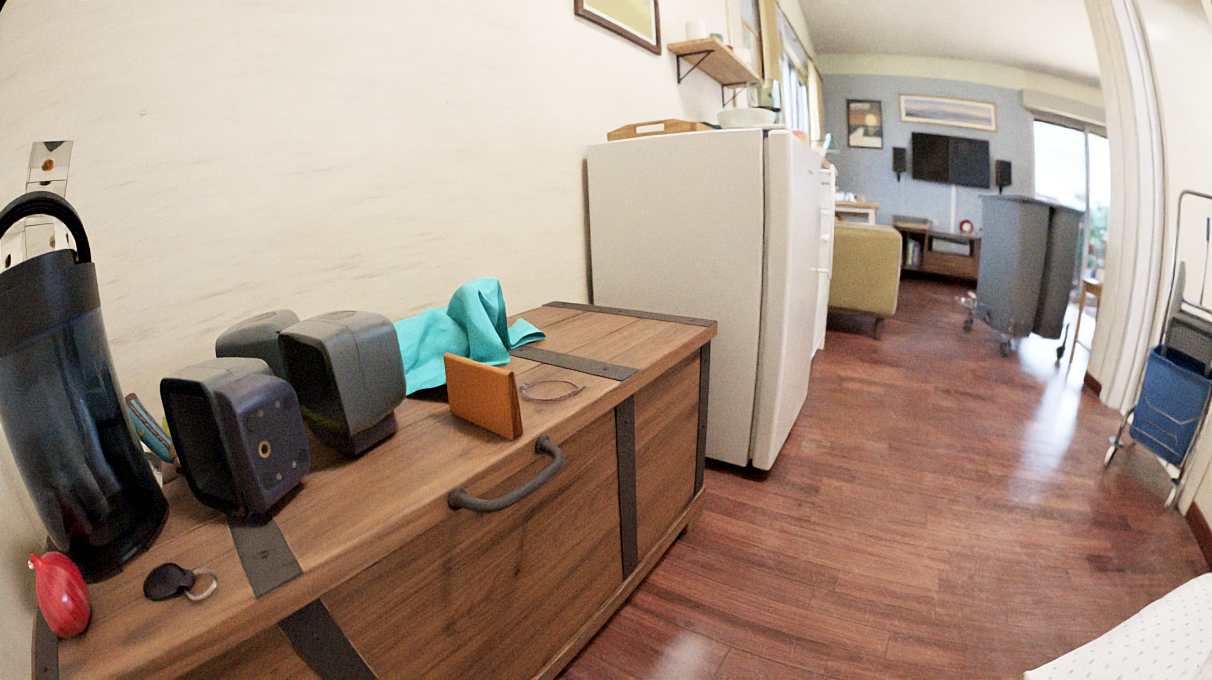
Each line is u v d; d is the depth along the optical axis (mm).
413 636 313
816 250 1148
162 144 299
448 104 700
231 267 441
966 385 1455
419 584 319
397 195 661
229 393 226
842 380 1604
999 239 1714
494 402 402
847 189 4396
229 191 413
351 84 530
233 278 446
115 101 205
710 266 946
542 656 492
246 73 374
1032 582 524
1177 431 470
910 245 3825
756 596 692
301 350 368
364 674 261
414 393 511
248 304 473
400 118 626
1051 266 1510
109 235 259
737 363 977
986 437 1073
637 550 678
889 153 3972
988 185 3346
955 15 2462
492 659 407
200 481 250
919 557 700
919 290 3395
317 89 483
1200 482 334
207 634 145
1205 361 406
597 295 1147
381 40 544
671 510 779
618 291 1106
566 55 926
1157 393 566
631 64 1155
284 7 378
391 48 566
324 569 232
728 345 977
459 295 575
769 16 2128
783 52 2985
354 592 263
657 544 743
